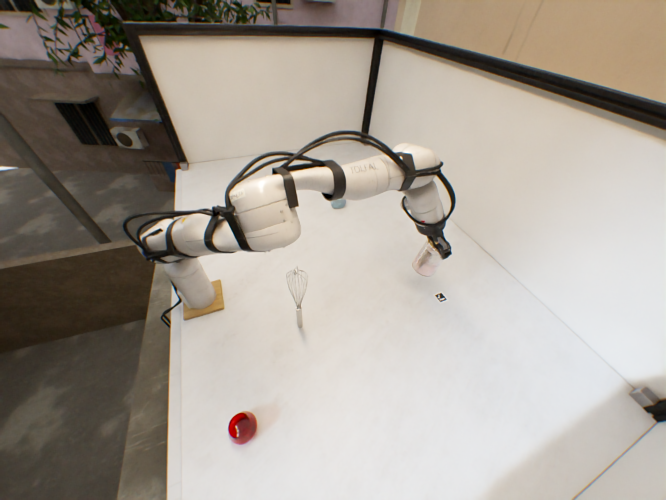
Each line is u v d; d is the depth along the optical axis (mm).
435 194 529
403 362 748
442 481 565
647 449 580
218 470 557
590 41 704
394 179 439
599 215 711
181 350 735
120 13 3362
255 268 963
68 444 3386
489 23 962
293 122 1545
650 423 665
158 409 1224
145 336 1470
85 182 7673
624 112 590
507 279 995
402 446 607
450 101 1079
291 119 1527
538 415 667
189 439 592
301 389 682
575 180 743
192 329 781
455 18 1096
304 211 1223
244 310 837
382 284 944
